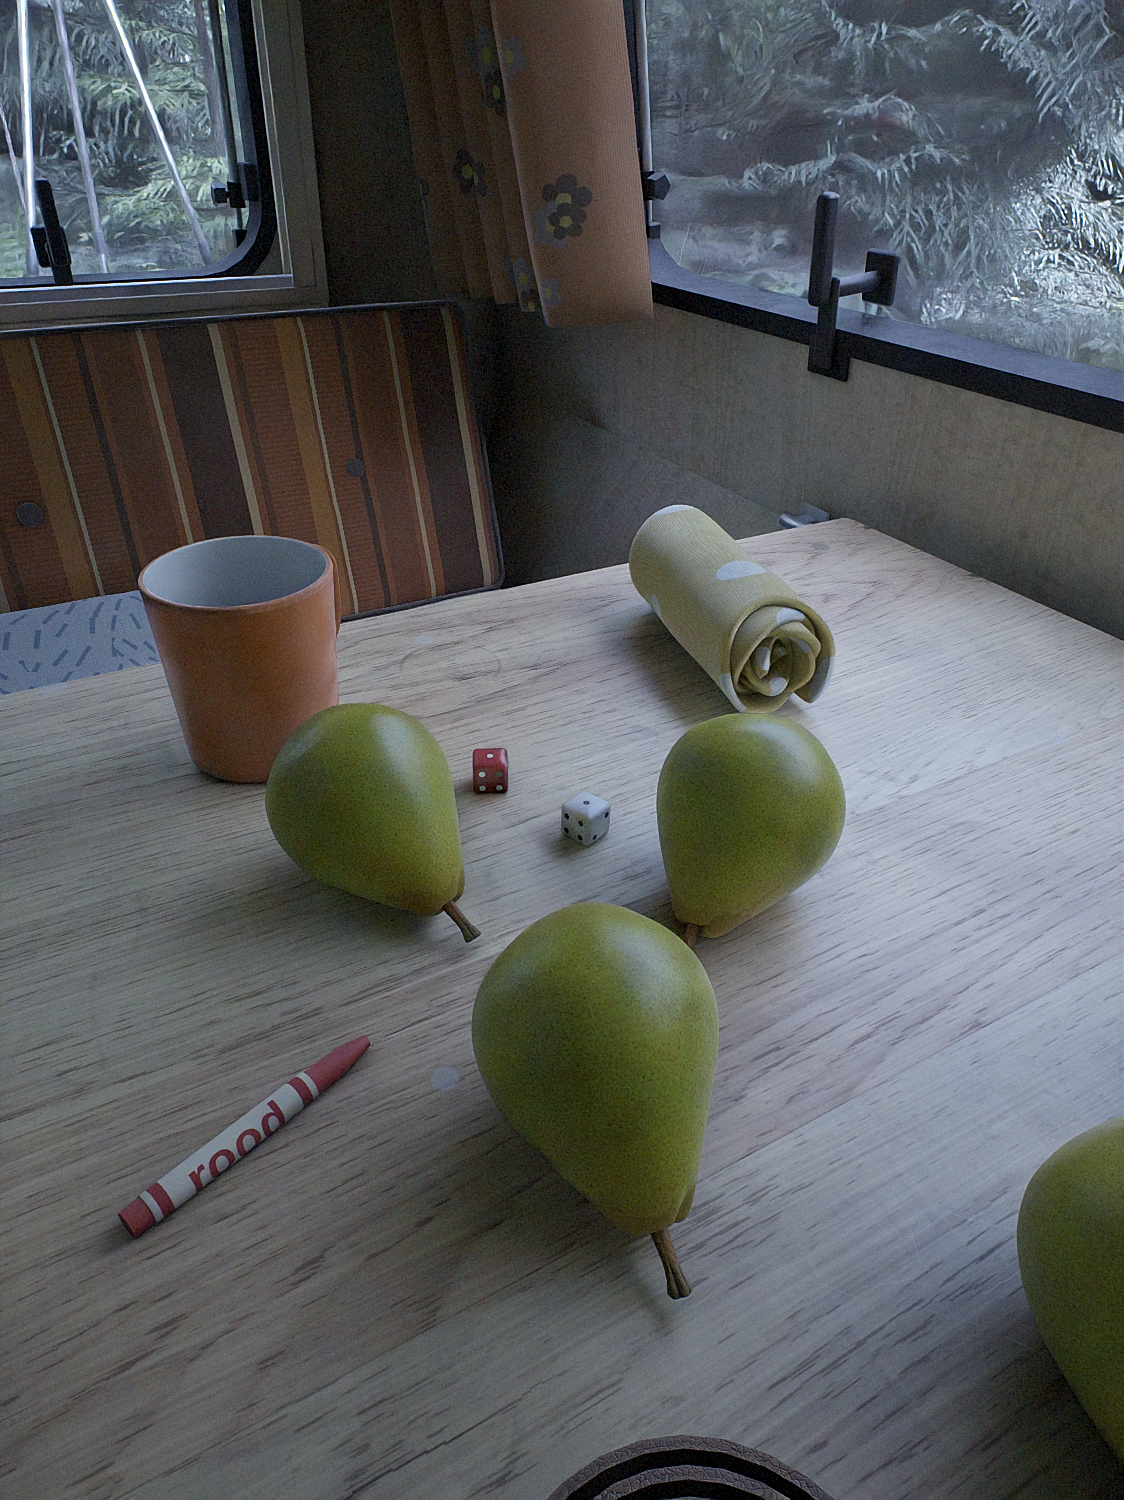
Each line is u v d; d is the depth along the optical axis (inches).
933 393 27.13
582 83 30.79
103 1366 9.37
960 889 15.34
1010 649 22.22
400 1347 9.56
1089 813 17.07
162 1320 9.73
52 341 34.06
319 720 14.04
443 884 13.81
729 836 13.44
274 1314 9.80
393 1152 11.33
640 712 19.63
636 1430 9.00
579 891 15.14
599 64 30.60
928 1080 12.31
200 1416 9.03
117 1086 12.01
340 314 38.47
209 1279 10.08
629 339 39.07
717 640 18.94
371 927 14.40
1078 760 18.46
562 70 30.53
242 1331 9.66
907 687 20.68
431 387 40.59
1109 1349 8.10
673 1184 9.88
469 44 32.99
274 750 16.92
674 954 10.51
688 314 35.31
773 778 13.44
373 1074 12.23
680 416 37.79
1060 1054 12.68
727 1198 10.93
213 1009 13.05
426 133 37.33
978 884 15.44
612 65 30.68
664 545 21.60
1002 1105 12.02
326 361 38.33
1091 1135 9.20
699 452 37.49
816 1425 9.06
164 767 17.73
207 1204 10.76
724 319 33.46
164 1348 9.51
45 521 35.30
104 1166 11.12
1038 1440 8.99
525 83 30.66
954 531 28.08
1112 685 20.91
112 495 35.76
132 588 36.77
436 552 42.14
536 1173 11.14
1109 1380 8.14
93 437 35.14
